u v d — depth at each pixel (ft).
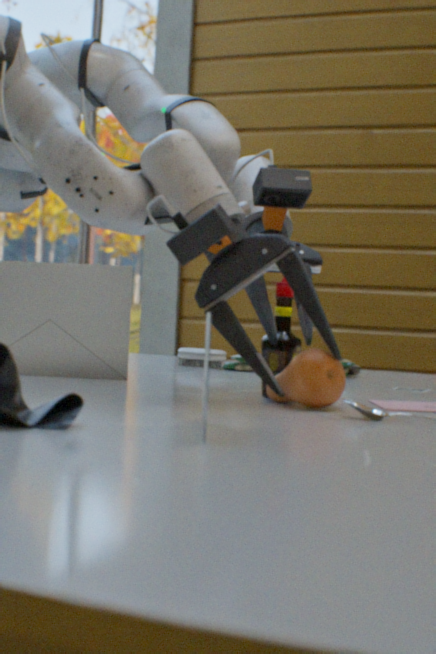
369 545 1.572
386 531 1.680
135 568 1.372
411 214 10.405
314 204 10.880
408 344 10.426
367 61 10.598
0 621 1.257
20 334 4.712
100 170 3.777
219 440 2.762
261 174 4.137
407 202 10.422
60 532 1.563
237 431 2.983
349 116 10.694
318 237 10.858
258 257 3.798
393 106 10.478
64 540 1.511
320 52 10.859
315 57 10.857
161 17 11.624
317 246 10.891
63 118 3.952
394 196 10.484
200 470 2.240
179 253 3.572
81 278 4.703
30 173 5.875
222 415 3.405
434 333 10.331
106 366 4.713
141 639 1.168
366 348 10.627
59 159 3.832
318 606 1.228
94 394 3.937
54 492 1.890
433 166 10.322
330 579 1.359
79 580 1.295
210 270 3.857
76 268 4.702
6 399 2.874
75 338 4.711
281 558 1.469
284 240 3.774
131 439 2.693
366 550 1.538
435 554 1.522
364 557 1.492
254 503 1.885
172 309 11.564
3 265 4.705
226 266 3.837
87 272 4.702
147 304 11.708
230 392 4.343
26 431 2.737
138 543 1.520
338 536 1.630
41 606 1.229
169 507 1.809
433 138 10.292
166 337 11.600
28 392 3.873
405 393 4.723
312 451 2.626
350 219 10.698
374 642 1.093
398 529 1.699
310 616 1.185
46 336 4.712
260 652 1.103
